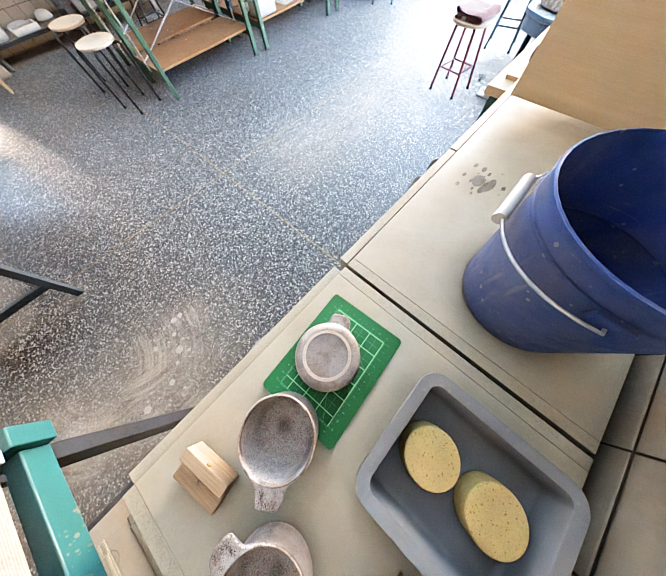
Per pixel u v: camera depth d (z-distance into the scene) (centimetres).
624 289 15.0
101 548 72.0
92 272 144.9
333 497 26.2
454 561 23.3
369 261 38.4
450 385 26.3
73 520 33.2
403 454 25.2
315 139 187.1
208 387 114.4
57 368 121.6
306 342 28.5
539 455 23.4
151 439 106.4
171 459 28.4
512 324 27.0
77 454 45.4
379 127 189.6
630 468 24.5
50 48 276.8
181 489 27.1
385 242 39.8
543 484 24.7
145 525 26.0
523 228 21.9
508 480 25.8
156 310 132.5
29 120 216.7
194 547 25.0
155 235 154.6
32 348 126.6
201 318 129.3
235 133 194.9
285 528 24.0
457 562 23.3
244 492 26.8
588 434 27.5
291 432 28.3
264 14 233.8
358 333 33.3
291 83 222.2
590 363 30.6
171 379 116.8
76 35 288.4
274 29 270.5
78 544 31.7
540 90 47.7
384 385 30.7
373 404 29.8
